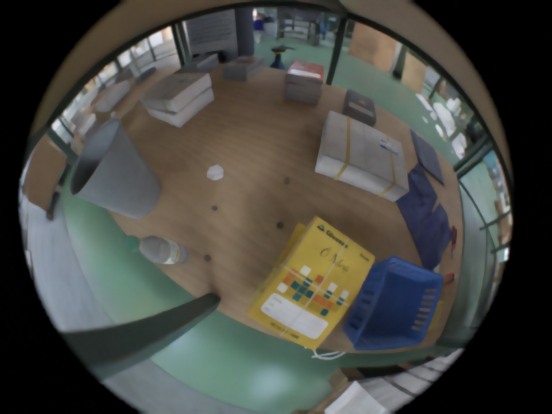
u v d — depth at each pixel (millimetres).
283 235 461
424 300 298
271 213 485
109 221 637
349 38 3148
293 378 377
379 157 448
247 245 450
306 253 296
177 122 597
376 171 425
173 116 562
